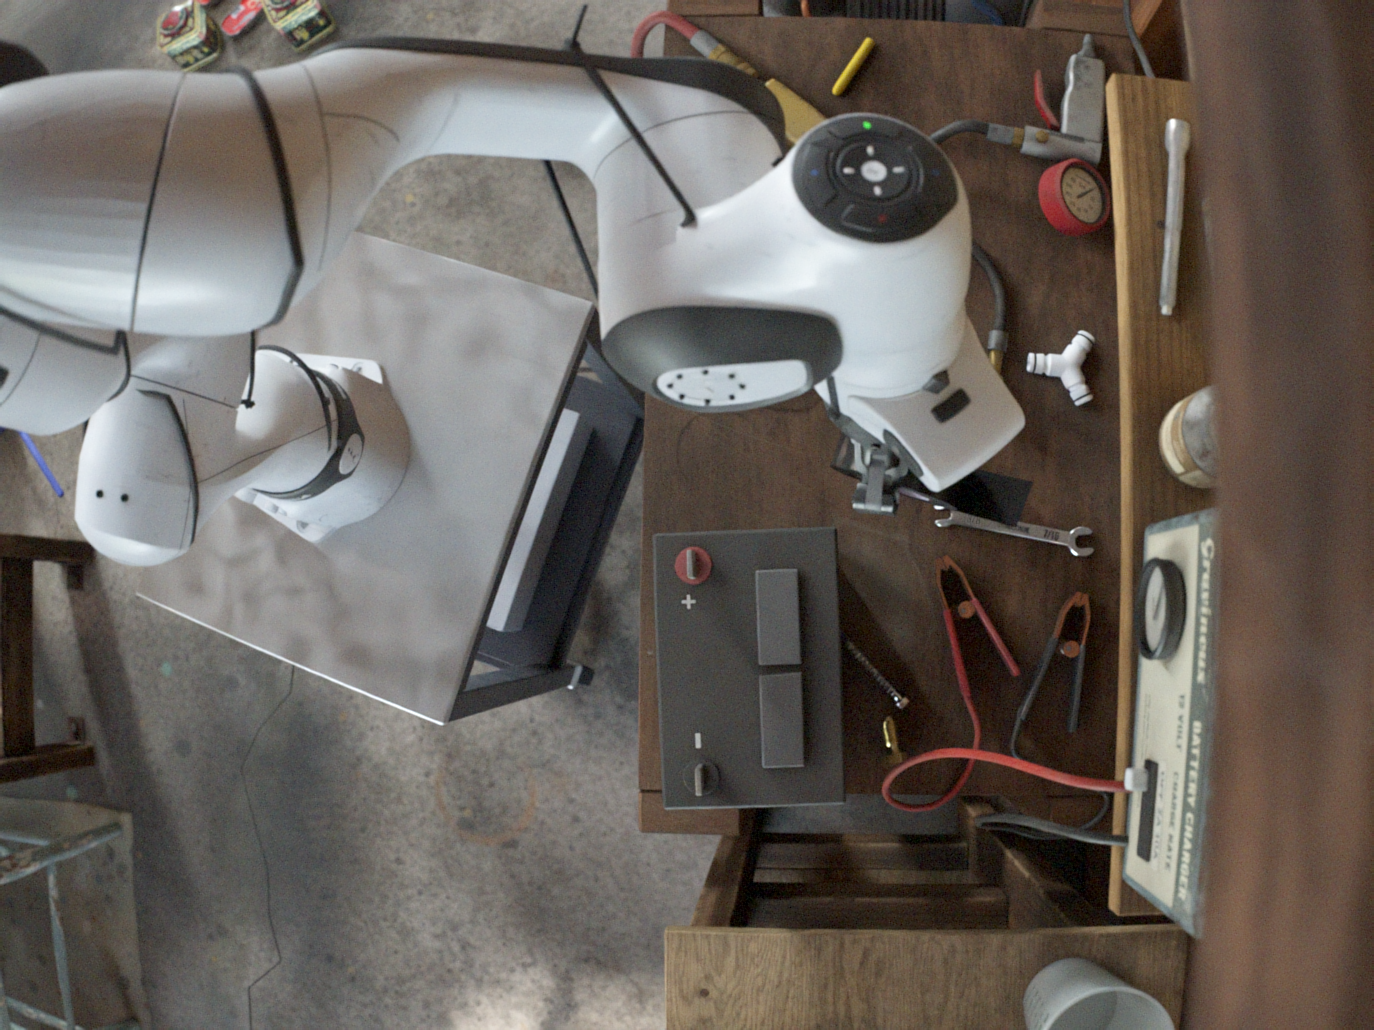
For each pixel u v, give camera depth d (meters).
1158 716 0.553
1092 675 0.935
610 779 1.735
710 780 0.775
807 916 1.275
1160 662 0.555
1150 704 0.568
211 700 1.735
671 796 0.779
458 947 1.735
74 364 0.538
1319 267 0.115
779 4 1.319
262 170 0.359
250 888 1.735
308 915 1.734
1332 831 0.112
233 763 1.735
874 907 1.275
